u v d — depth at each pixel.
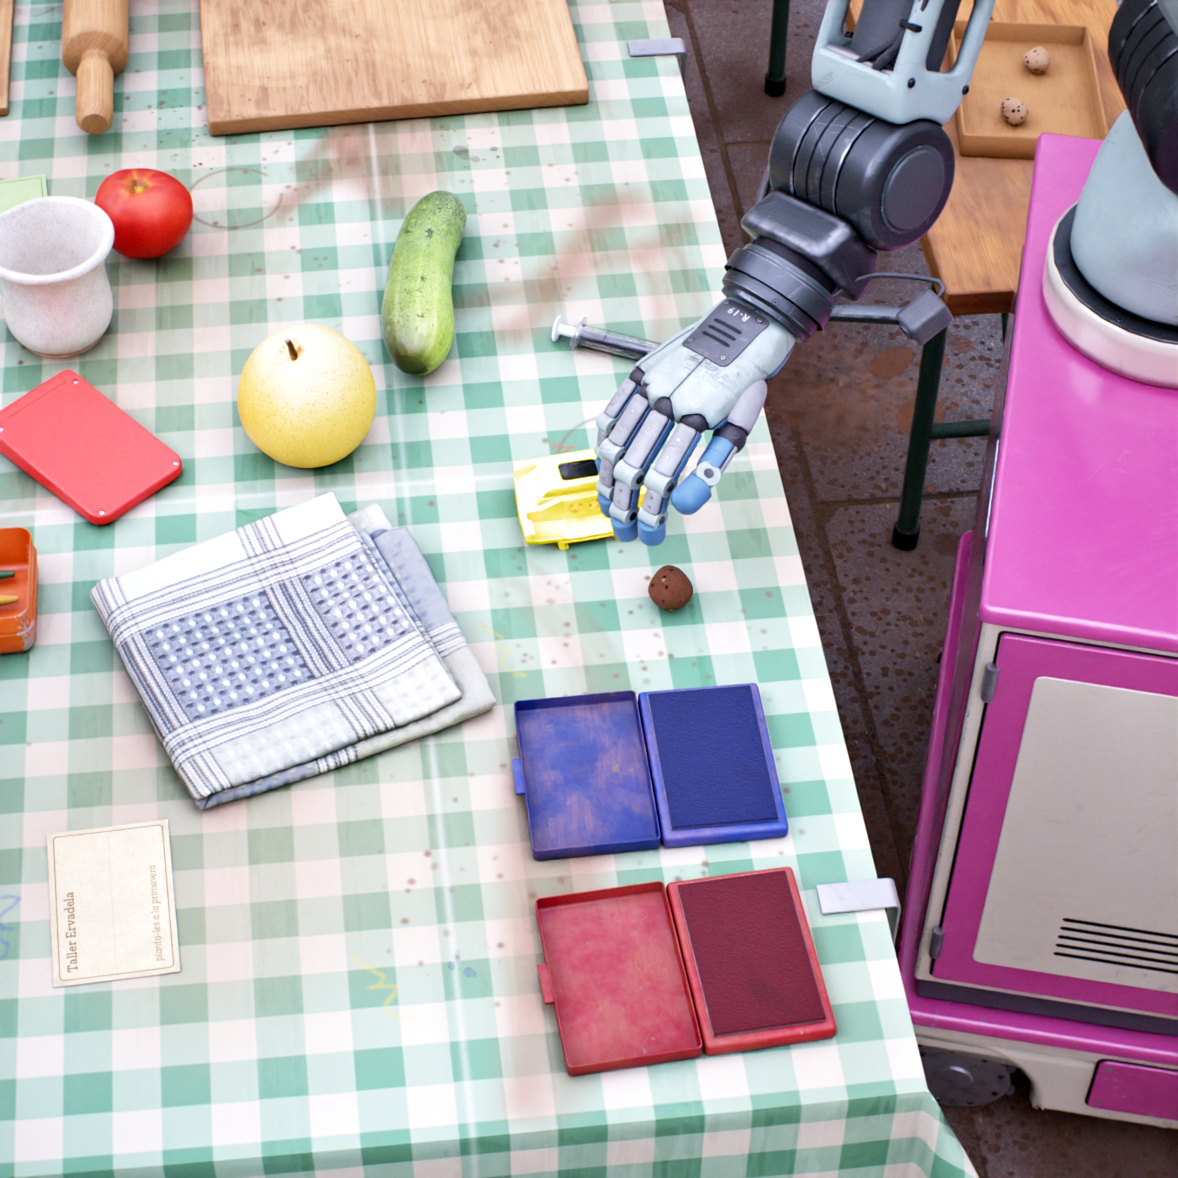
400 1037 1.254
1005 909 1.817
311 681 1.393
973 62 1.380
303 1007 1.265
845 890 1.319
